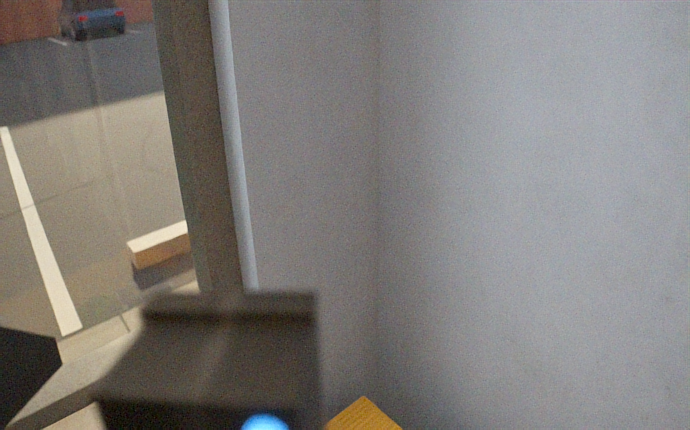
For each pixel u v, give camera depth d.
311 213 0.606
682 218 0.374
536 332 0.535
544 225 0.488
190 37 0.470
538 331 0.532
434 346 0.689
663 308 0.407
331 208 0.629
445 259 0.620
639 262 0.415
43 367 0.145
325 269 0.657
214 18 0.471
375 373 0.835
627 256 0.423
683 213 0.372
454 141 0.551
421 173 0.609
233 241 0.589
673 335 0.406
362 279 0.723
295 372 0.051
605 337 0.465
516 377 0.579
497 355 0.594
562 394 0.528
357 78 0.590
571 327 0.495
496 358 0.597
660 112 0.365
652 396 0.437
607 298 0.452
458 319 0.633
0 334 0.126
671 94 0.354
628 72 0.376
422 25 0.536
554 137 0.450
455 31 0.503
